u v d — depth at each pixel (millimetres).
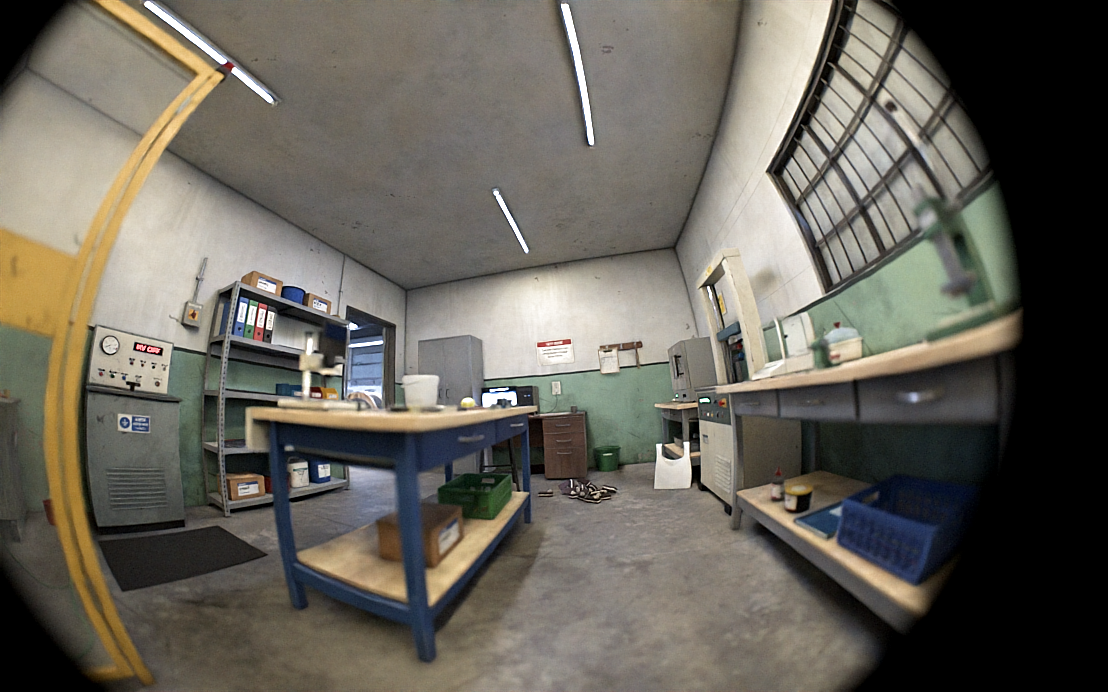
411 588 604
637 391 3288
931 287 303
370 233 3119
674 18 826
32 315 202
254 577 826
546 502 2160
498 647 594
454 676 457
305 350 1034
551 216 2956
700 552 950
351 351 20825
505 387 3663
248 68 1038
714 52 960
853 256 767
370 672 440
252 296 2143
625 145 1929
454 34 1106
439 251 3625
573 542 1379
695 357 2245
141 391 1198
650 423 3140
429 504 1177
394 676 438
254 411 889
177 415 1248
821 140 715
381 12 916
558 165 2217
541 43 1160
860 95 338
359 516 1856
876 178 476
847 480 662
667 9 782
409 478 689
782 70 656
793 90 672
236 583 735
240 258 2173
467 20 1019
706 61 1045
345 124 1679
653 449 3048
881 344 600
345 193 2424
